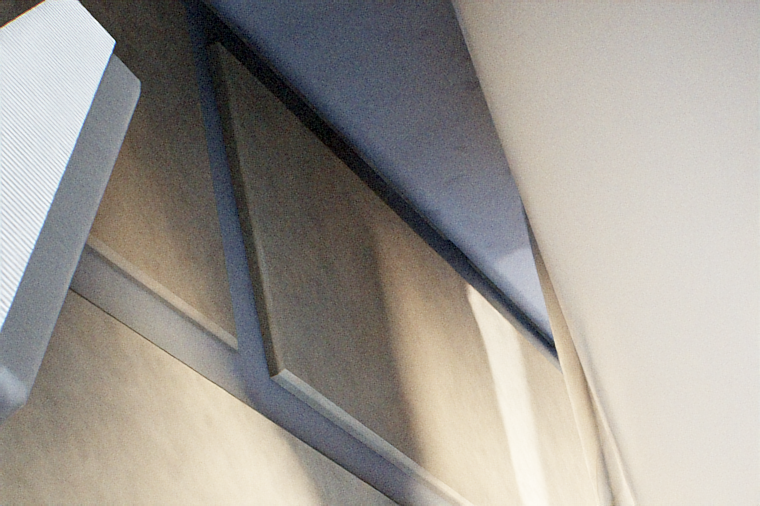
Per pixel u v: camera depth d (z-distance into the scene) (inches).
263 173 13.06
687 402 6.66
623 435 7.31
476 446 15.44
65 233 2.33
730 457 6.46
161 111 11.83
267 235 12.75
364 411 13.34
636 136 6.76
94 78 2.77
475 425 15.60
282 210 13.16
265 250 12.63
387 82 14.06
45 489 8.98
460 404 15.41
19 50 2.55
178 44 12.41
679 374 6.68
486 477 15.41
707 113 6.46
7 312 2.03
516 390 17.05
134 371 10.25
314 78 13.82
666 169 6.63
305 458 12.00
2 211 2.08
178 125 12.00
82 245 2.38
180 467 10.36
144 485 9.90
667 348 6.73
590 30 6.94
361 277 14.21
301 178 13.72
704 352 6.53
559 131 7.24
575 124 7.11
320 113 14.91
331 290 13.53
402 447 13.81
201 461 10.62
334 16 13.25
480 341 16.52
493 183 15.58
